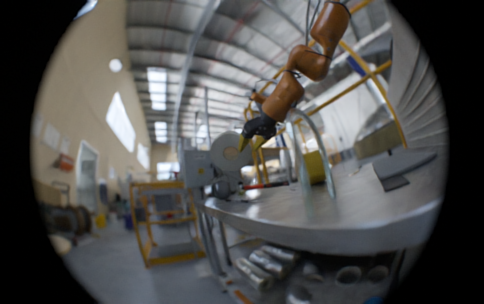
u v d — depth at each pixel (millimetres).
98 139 2074
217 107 9459
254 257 638
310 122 205
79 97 907
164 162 12506
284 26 2875
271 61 4549
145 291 298
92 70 1054
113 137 3123
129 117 4777
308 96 8151
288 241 129
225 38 3515
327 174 182
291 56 205
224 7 2138
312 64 188
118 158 3653
